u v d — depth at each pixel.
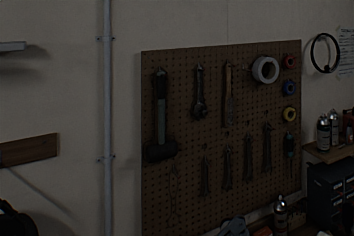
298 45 1.436
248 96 1.277
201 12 1.180
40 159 0.878
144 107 1.036
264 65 1.323
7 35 0.848
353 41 1.704
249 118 1.281
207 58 1.168
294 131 1.425
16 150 0.847
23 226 0.730
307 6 1.502
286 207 1.309
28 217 0.820
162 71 1.040
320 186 1.386
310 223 1.404
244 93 1.265
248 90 1.277
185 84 1.119
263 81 1.249
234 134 1.239
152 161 1.001
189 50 1.127
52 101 0.908
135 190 1.045
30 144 0.865
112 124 1.002
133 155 1.041
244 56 1.264
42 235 0.897
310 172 1.444
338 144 1.485
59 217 0.920
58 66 0.916
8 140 0.851
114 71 1.005
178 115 1.104
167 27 1.105
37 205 0.889
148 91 1.043
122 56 1.019
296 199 1.470
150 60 1.046
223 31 1.236
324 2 1.571
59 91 0.918
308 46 1.508
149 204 1.047
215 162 1.191
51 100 0.907
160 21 1.090
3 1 0.842
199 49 1.149
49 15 0.903
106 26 0.970
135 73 1.043
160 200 1.069
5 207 0.708
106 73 0.971
